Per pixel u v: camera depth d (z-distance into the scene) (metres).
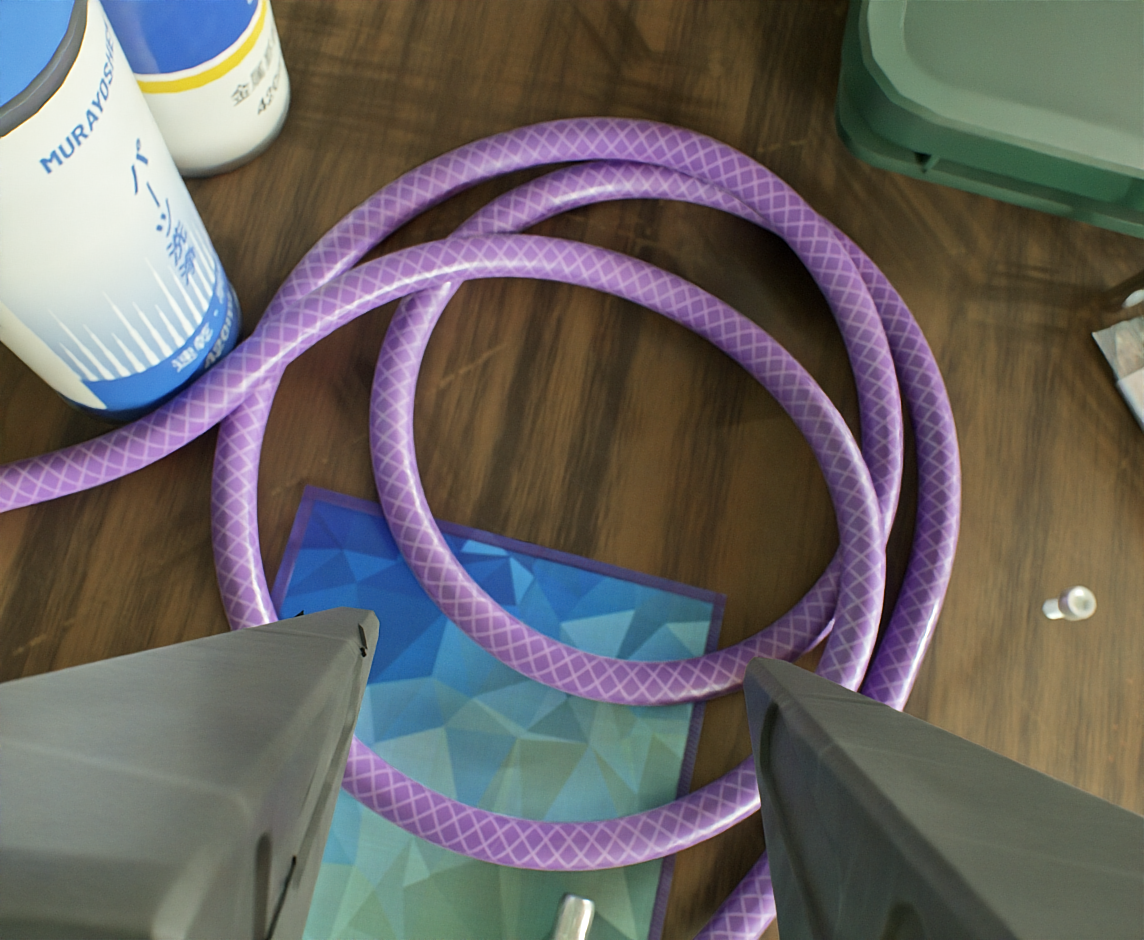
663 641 0.348
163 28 0.297
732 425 0.371
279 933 0.067
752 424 0.372
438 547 0.333
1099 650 0.366
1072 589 0.346
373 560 0.343
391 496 0.336
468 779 0.329
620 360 0.373
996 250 0.403
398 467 0.338
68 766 0.055
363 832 0.322
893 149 0.388
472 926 0.319
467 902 0.320
